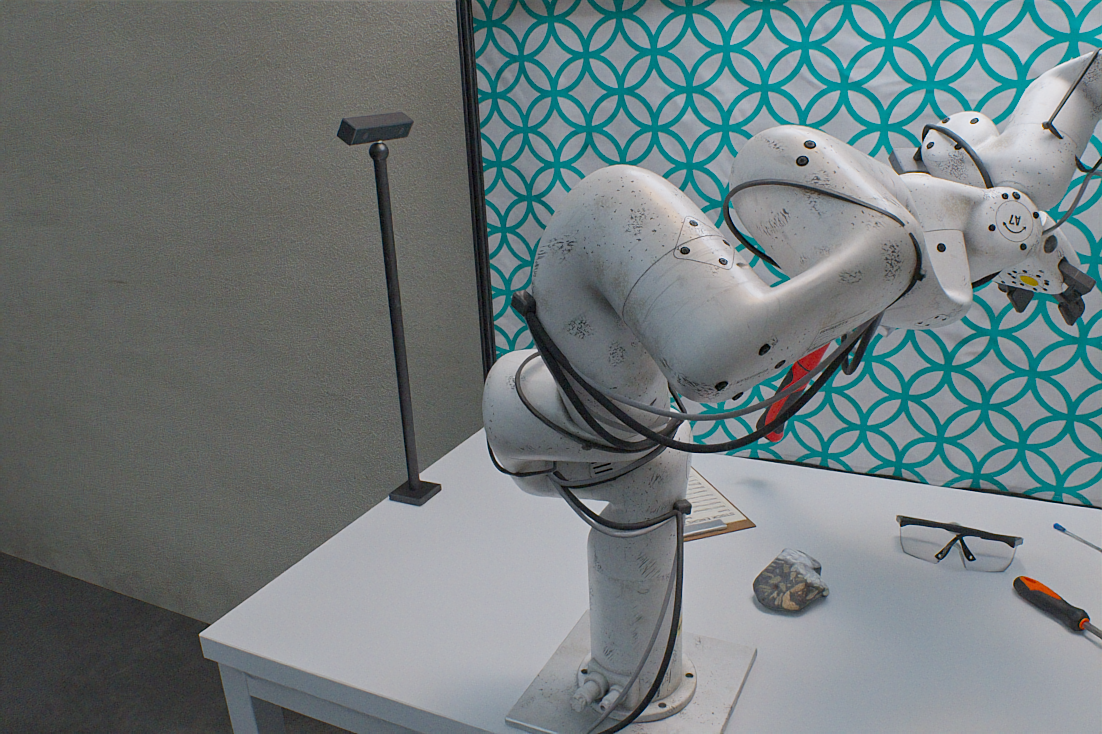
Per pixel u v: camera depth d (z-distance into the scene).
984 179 0.821
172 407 2.166
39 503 2.600
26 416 2.483
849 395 1.355
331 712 1.000
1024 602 1.036
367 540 1.252
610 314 0.607
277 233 1.830
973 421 1.285
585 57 1.374
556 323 0.599
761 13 1.239
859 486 1.341
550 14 1.372
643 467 0.790
